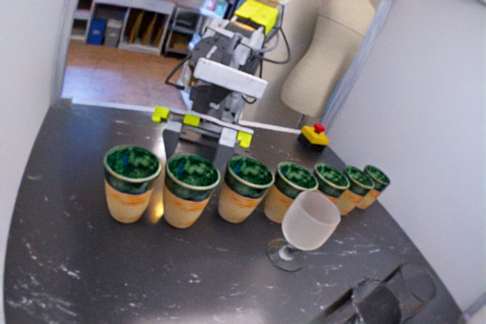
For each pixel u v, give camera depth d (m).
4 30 0.188
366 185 0.624
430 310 0.436
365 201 0.671
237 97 0.613
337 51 1.167
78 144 0.501
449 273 0.521
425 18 0.613
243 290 0.378
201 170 0.447
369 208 0.710
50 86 0.536
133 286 0.320
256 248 0.458
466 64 0.513
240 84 0.342
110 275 0.318
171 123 0.430
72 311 0.251
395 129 0.732
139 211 0.393
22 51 0.279
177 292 0.338
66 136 0.505
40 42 0.361
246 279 0.397
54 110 0.559
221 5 2.215
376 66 0.795
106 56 3.287
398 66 0.720
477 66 0.481
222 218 0.491
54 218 0.346
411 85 0.682
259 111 1.580
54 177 0.407
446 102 0.581
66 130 0.520
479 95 0.486
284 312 0.365
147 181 0.354
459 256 0.506
